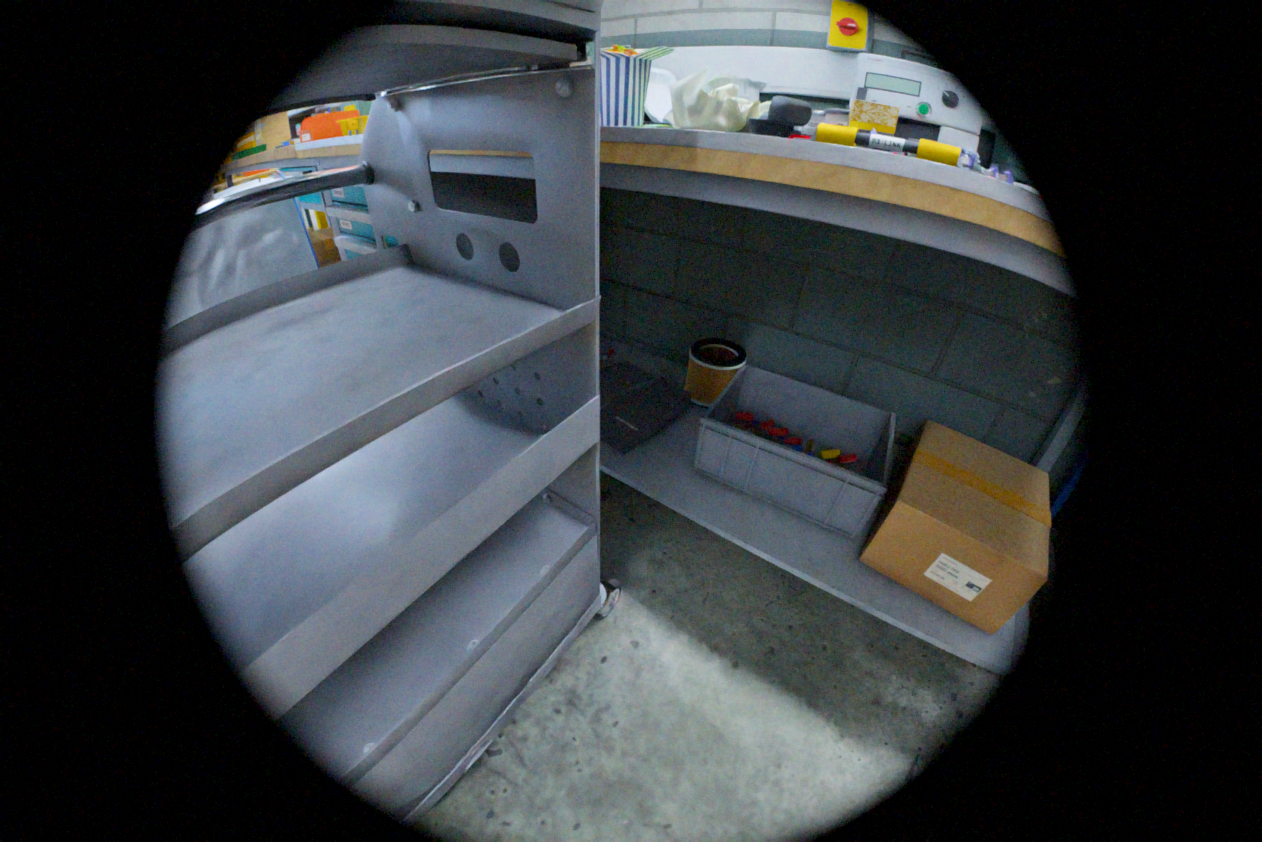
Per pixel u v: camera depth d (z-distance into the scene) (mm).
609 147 464
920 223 355
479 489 365
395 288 497
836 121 482
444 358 357
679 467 1027
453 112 405
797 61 817
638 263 1394
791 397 1083
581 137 341
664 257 1325
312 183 479
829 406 1036
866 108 401
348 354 359
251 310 425
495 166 632
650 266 1372
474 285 507
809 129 576
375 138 500
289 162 1216
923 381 1034
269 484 209
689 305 1356
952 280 887
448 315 432
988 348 901
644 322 1499
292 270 882
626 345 1555
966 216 301
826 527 884
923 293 940
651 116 891
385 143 493
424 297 473
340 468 529
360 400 302
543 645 635
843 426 1040
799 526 886
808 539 858
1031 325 816
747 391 1148
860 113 407
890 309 1005
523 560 600
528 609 546
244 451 250
